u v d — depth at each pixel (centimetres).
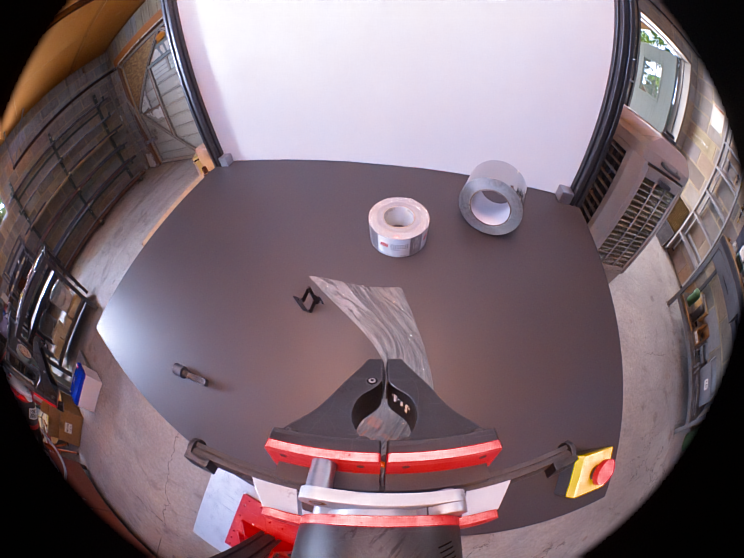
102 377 76.6
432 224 46.6
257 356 31.5
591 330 27.1
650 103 85.7
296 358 31.3
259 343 33.0
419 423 8.1
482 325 32.1
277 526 23.7
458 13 28.7
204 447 6.2
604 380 20.5
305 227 48.9
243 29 38.3
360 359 30.9
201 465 5.2
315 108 54.4
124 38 110.0
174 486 43.9
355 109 52.3
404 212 44.3
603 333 25.9
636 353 65.5
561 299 32.3
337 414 8.8
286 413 25.9
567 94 31.8
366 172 60.5
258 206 55.4
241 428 23.8
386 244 40.2
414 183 55.9
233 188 62.7
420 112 48.7
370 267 41.1
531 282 35.6
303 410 26.2
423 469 5.7
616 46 15.3
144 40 124.6
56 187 121.3
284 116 58.0
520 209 35.4
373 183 57.0
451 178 56.5
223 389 27.6
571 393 21.6
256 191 59.9
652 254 105.1
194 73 49.2
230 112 59.7
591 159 36.5
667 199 37.6
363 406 10.5
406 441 6.5
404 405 10.3
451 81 40.9
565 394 21.8
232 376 29.2
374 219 41.8
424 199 51.8
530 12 22.3
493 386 25.8
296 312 36.4
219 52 43.6
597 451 10.8
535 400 22.8
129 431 57.9
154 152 279.6
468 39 32.5
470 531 11.1
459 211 48.5
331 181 59.1
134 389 78.8
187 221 55.3
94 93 140.0
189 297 39.0
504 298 34.5
